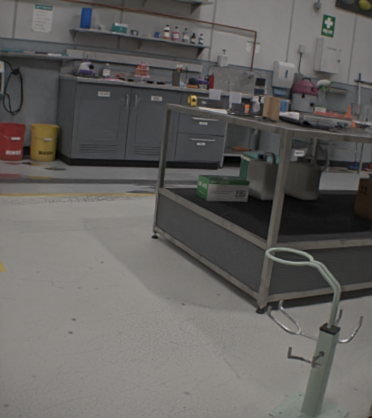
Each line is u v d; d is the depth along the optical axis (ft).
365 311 8.307
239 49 22.068
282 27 22.785
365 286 8.834
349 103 25.722
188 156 19.735
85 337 6.490
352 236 8.627
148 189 15.614
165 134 10.443
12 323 6.564
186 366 6.108
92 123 17.688
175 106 10.029
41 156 18.106
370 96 26.297
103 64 19.520
